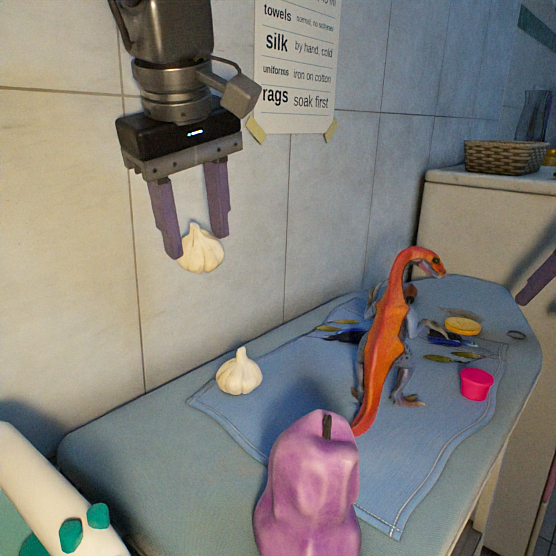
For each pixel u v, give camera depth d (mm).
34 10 407
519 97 1772
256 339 741
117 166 505
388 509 420
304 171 777
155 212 471
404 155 1070
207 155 446
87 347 529
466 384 590
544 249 1035
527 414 1148
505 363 685
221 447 496
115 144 497
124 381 583
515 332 794
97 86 466
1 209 424
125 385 585
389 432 526
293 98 708
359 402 580
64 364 511
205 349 688
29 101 421
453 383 628
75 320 509
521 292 736
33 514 268
